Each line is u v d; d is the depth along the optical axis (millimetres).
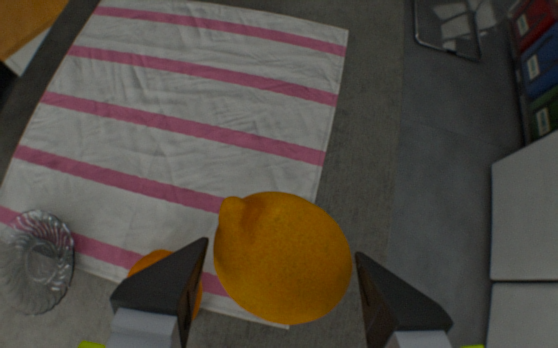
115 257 370
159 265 122
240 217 138
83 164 407
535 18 1402
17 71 684
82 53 468
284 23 504
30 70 456
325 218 156
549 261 906
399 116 458
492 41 1742
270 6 517
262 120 442
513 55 1568
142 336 93
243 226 138
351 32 507
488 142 1491
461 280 1258
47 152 409
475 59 1645
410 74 1595
